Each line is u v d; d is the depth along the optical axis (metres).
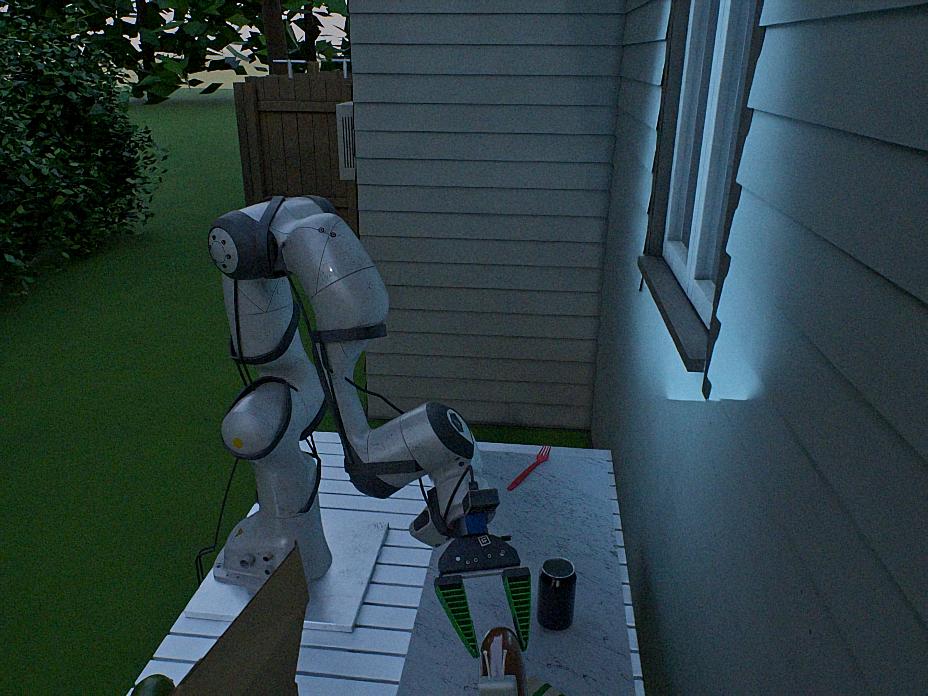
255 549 1.345
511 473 1.758
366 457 1.053
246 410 1.187
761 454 1.000
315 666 1.202
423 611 1.320
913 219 0.633
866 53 0.742
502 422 3.615
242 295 1.168
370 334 1.043
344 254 1.033
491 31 2.945
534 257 3.278
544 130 3.066
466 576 1.000
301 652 1.230
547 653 1.229
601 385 3.142
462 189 3.200
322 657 1.220
